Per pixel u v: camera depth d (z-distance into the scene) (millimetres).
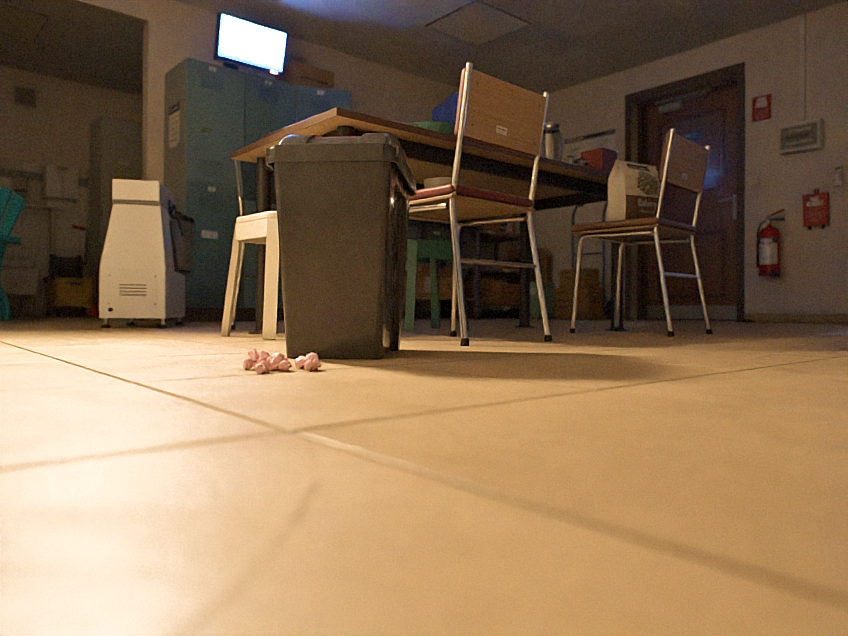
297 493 376
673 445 515
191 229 3622
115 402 724
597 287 5921
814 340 2261
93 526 317
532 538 305
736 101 5494
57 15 5002
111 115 6700
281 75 4917
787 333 2904
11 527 315
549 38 5384
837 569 271
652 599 242
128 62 5957
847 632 218
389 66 6022
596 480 409
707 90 5625
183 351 1542
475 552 287
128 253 3081
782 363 1298
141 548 289
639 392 841
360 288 1332
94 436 536
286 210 1333
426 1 4743
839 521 332
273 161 1313
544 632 217
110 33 5326
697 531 316
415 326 3705
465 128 1885
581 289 5880
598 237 2746
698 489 390
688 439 539
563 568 270
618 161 2766
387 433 558
